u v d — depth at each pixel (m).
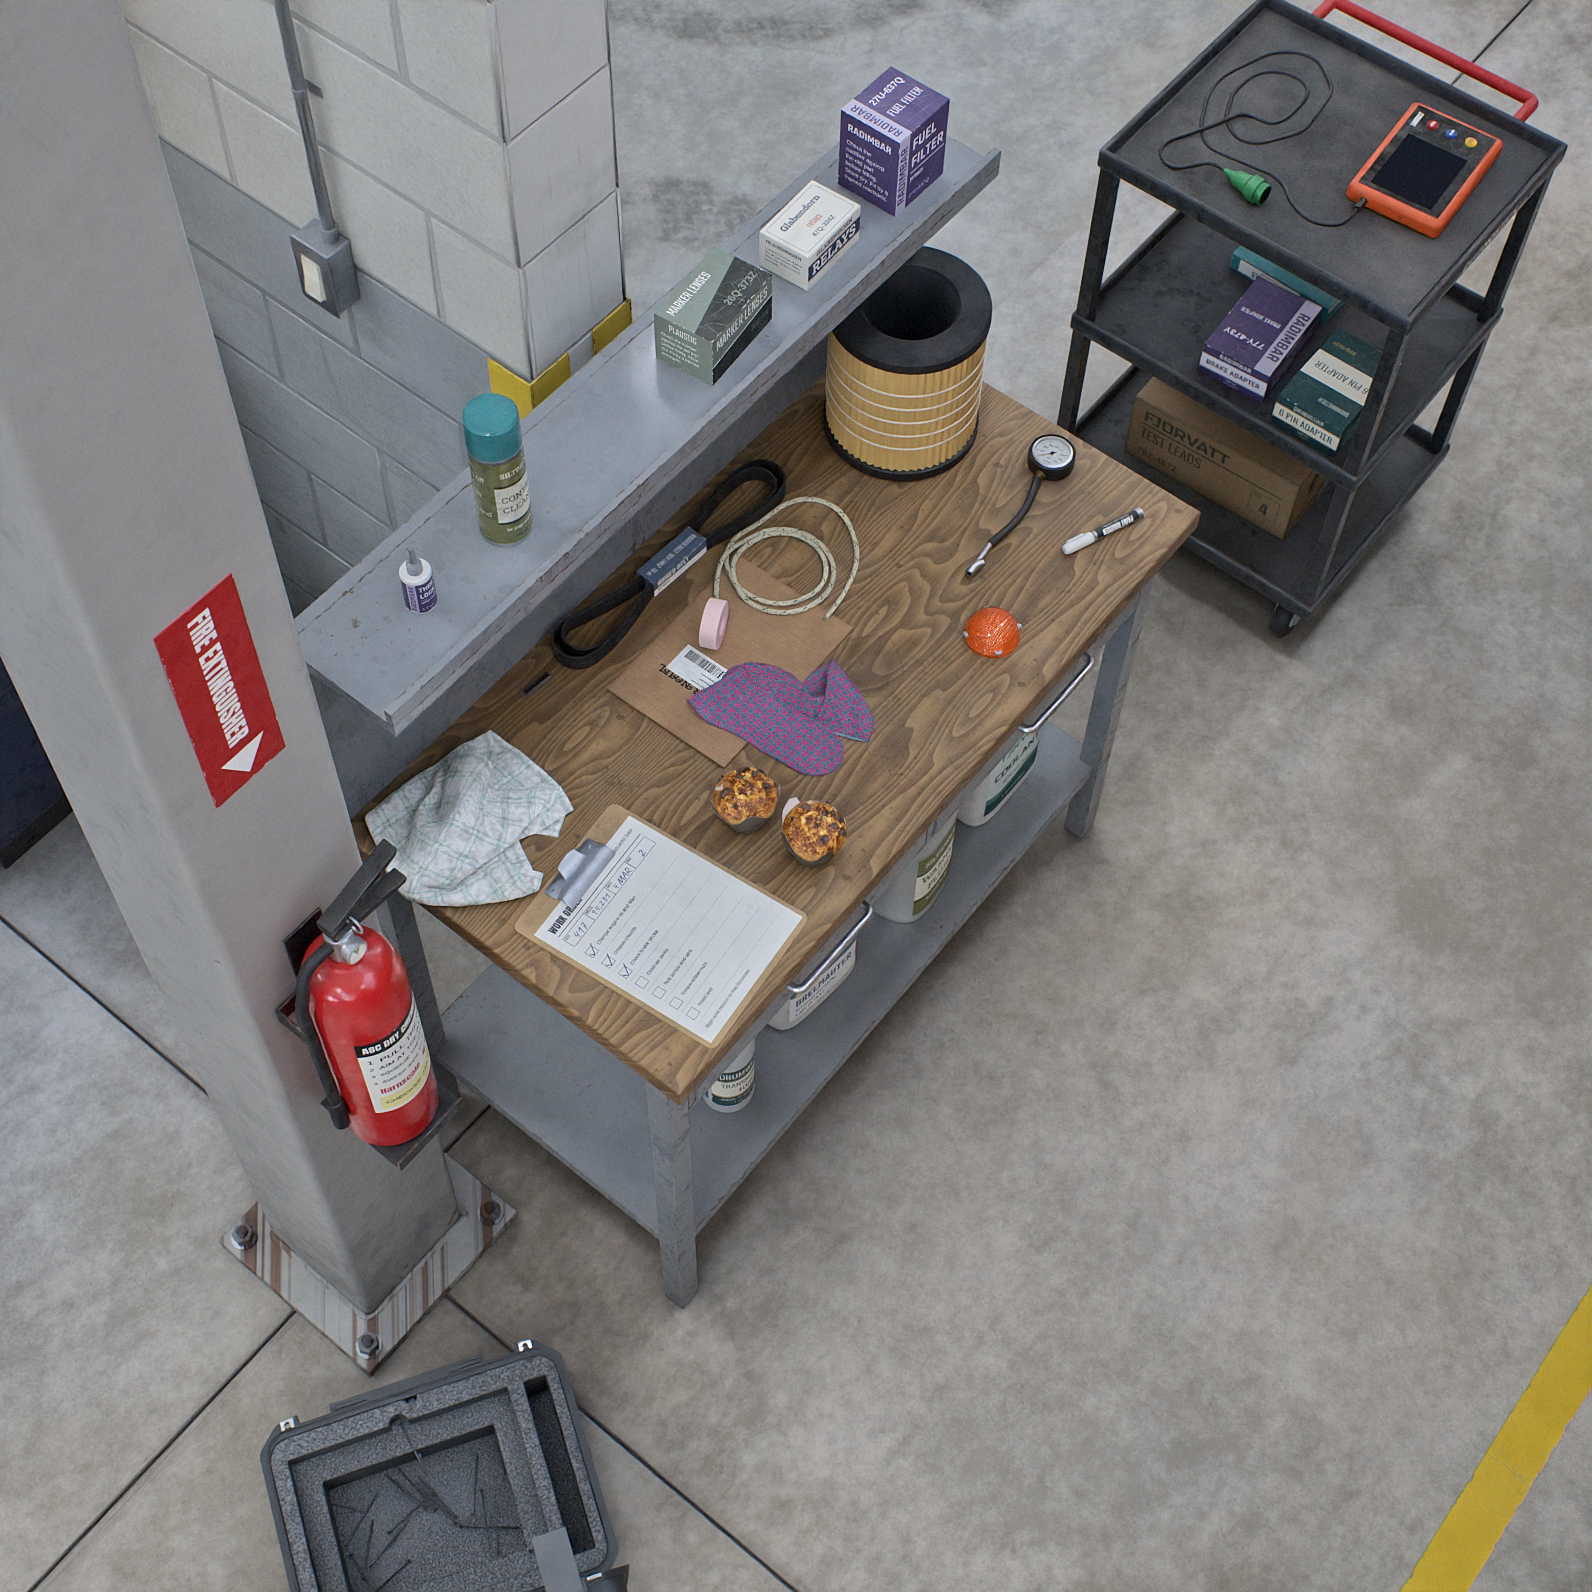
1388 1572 3.424
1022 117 5.113
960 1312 3.626
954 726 3.144
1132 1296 3.646
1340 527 4.003
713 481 3.369
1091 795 3.981
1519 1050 3.894
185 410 1.988
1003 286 4.832
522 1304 3.618
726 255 2.925
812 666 3.187
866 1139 3.782
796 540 3.313
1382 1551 3.440
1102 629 3.267
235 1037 2.800
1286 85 3.872
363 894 2.568
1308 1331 3.621
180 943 2.647
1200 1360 3.592
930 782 3.095
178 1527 3.422
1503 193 3.743
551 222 2.871
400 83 2.754
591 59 2.747
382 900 2.617
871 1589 3.395
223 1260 3.647
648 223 4.911
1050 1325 3.618
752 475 3.361
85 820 2.542
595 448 2.852
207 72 3.051
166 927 2.638
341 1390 3.539
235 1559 3.399
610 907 2.976
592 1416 3.527
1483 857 4.099
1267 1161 3.776
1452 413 4.305
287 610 2.293
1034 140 5.074
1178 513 3.355
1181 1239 3.699
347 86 2.835
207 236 3.389
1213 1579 3.413
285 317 3.399
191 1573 3.387
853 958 3.658
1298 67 3.897
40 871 4.022
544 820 3.033
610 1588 2.957
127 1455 3.478
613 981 2.918
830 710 3.140
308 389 3.517
